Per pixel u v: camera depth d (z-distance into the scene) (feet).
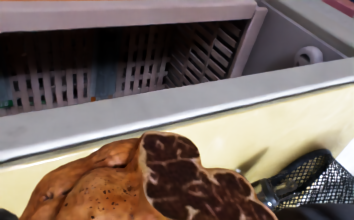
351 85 0.772
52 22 0.816
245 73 1.346
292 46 1.103
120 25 0.915
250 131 0.680
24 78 1.399
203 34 1.436
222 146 0.666
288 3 1.118
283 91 0.671
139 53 1.606
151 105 0.552
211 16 1.056
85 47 2.166
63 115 0.493
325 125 0.867
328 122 0.862
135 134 0.509
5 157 0.425
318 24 1.025
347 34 0.988
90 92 1.624
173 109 0.555
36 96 1.492
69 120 0.487
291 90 0.682
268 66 1.220
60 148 0.462
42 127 0.466
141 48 1.590
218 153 0.679
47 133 0.460
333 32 0.988
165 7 0.947
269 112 0.661
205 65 1.475
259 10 1.146
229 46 1.408
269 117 0.676
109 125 0.495
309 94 0.704
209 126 0.586
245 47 1.251
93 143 0.478
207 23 1.394
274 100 0.661
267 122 0.688
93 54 1.476
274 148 0.810
